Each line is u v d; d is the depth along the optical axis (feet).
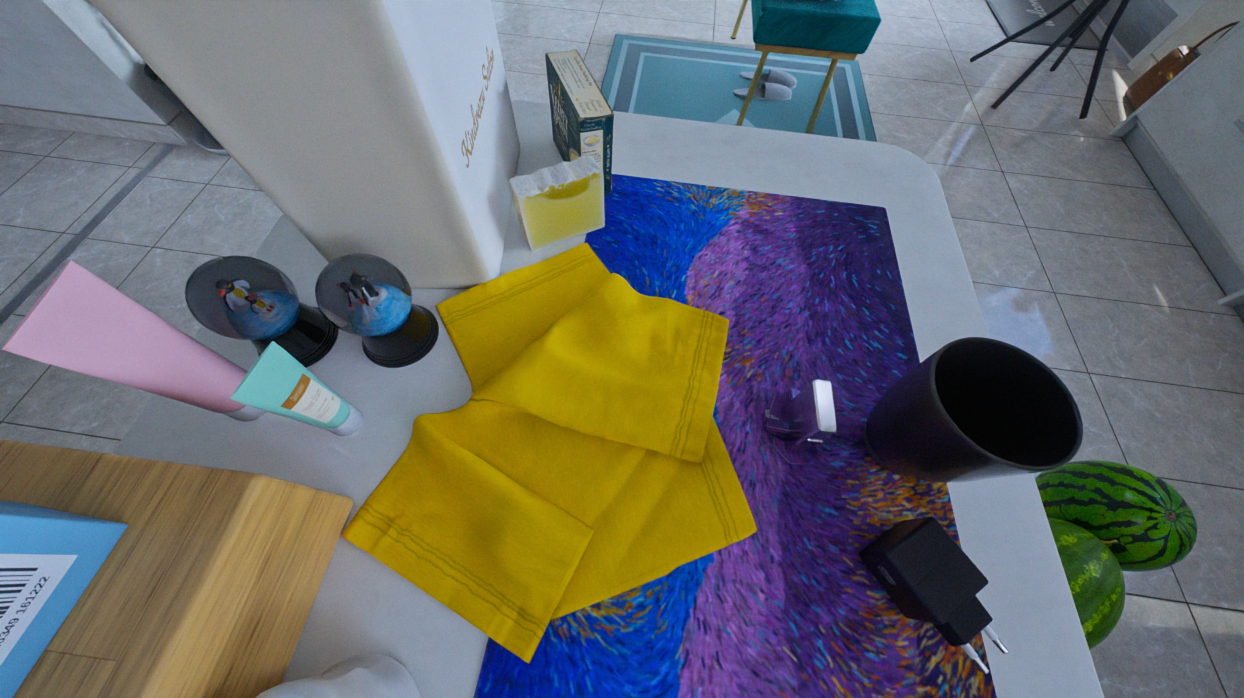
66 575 0.574
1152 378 3.989
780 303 1.230
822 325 1.199
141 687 0.551
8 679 0.534
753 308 1.218
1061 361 4.045
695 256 1.303
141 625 0.582
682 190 1.437
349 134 0.780
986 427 0.900
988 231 4.822
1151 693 2.848
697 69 6.142
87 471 0.674
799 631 0.852
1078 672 0.837
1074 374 3.982
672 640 0.838
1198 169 4.749
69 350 0.679
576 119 1.158
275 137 0.786
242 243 4.397
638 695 0.796
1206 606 3.103
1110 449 3.646
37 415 3.488
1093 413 3.800
